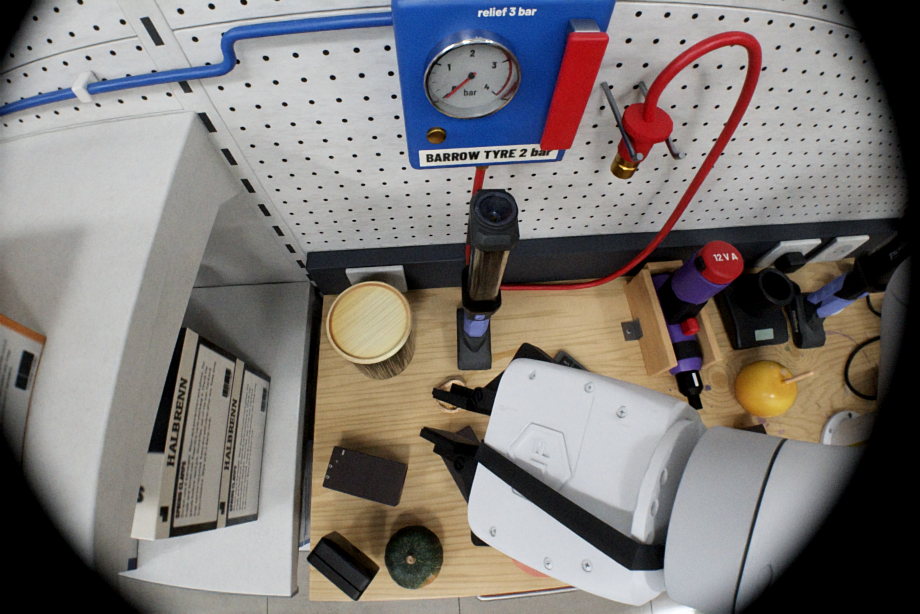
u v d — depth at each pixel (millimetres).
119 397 247
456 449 259
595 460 176
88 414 233
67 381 243
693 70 356
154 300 294
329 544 429
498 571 489
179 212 334
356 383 611
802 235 606
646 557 140
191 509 375
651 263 616
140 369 271
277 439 573
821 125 419
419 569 453
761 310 590
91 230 301
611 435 176
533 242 609
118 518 225
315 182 470
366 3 292
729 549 116
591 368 615
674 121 414
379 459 528
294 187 475
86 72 309
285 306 673
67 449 221
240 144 408
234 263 629
